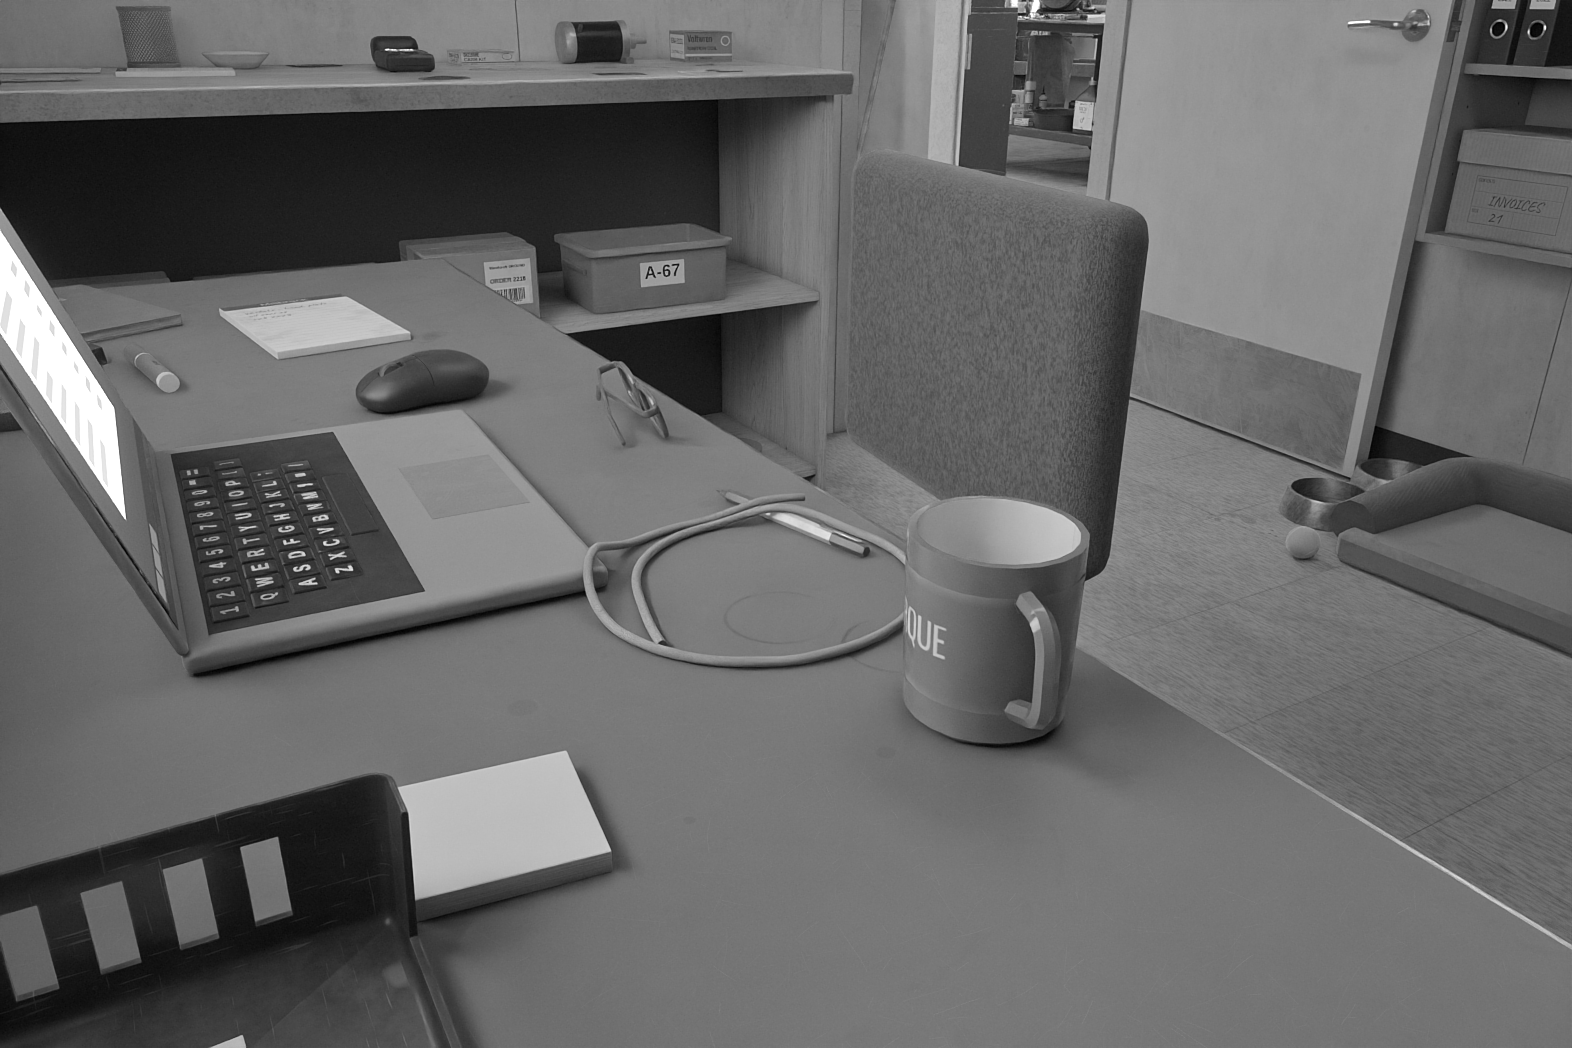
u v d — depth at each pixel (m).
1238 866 0.501
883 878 0.491
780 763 0.563
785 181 2.533
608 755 0.568
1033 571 0.537
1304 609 2.327
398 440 0.908
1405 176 2.669
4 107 1.676
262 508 0.786
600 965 0.446
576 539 0.750
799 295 2.483
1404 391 2.927
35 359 0.627
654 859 0.500
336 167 2.354
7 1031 0.407
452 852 0.488
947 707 0.573
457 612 0.679
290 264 2.371
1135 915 0.474
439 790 0.525
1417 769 1.852
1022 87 11.994
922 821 0.525
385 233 2.442
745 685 0.626
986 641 0.551
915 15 4.318
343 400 1.044
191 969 0.431
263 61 2.259
